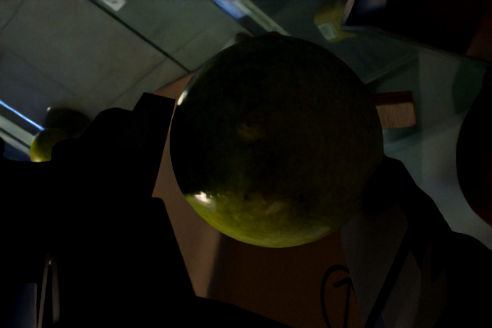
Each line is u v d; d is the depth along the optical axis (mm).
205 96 109
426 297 79
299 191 104
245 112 102
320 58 108
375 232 116
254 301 342
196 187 110
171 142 116
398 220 105
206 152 107
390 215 110
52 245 61
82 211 61
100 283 51
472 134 441
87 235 57
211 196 109
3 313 2197
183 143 111
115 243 57
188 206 386
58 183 75
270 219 108
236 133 103
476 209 470
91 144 85
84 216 60
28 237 82
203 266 342
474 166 445
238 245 342
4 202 78
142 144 97
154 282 53
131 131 101
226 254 336
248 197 106
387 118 482
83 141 86
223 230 116
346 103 105
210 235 353
